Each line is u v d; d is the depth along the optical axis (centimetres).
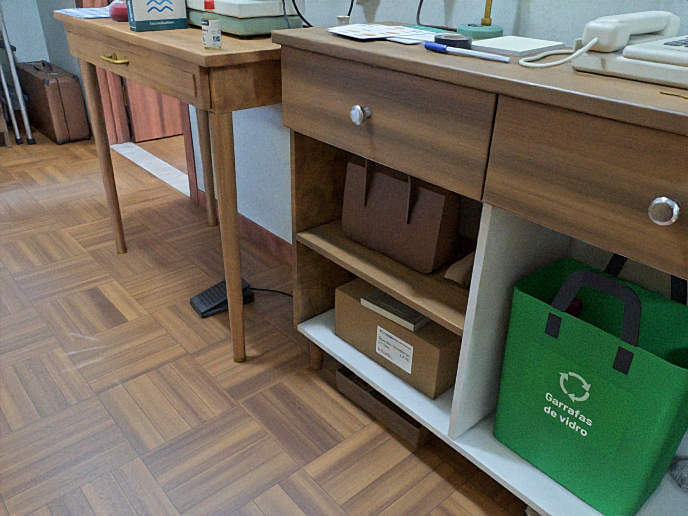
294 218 124.6
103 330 156.6
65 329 156.6
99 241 202.6
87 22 142.8
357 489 112.9
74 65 298.1
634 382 80.8
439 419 111.3
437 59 82.7
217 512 107.6
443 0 116.3
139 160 278.0
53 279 179.3
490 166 79.4
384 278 109.8
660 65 69.1
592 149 67.7
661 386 77.9
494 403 112.7
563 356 88.6
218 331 157.5
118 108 292.5
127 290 174.7
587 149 68.1
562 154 70.7
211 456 119.2
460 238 125.9
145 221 217.9
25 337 153.0
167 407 131.4
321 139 106.1
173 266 188.3
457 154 83.1
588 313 101.5
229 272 132.6
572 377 88.5
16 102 325.1
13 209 224.4
